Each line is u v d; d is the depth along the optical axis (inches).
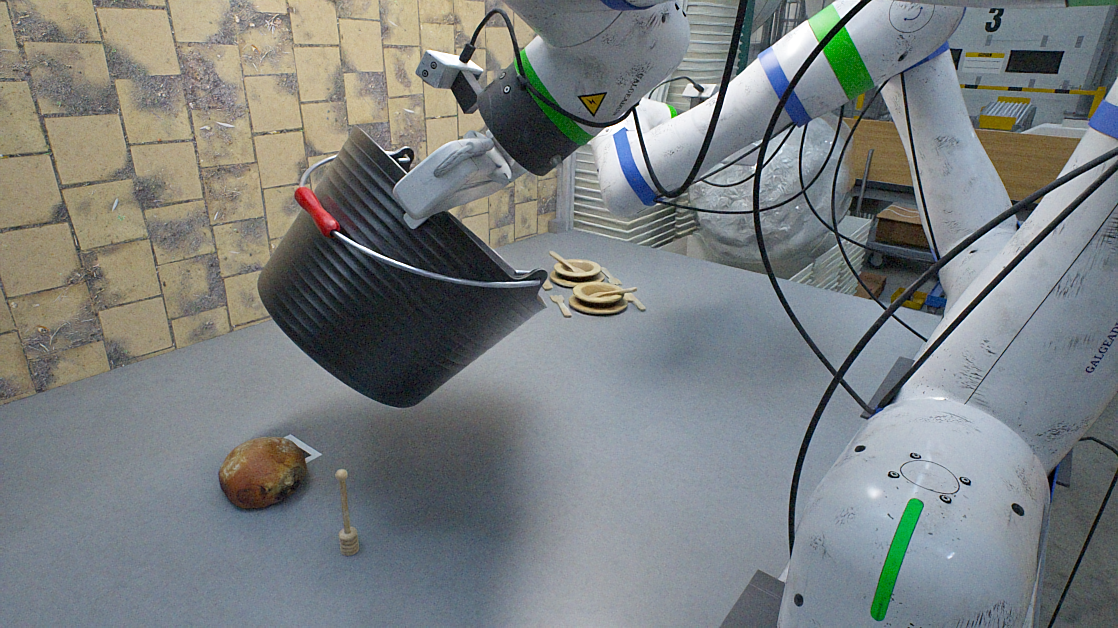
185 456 34.61
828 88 32.87
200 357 45.10
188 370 43.34
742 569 28.23
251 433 36.75
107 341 42.49
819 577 15.91
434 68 22.92
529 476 33.81
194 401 39.75
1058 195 17.50
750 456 36.01
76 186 38.95
